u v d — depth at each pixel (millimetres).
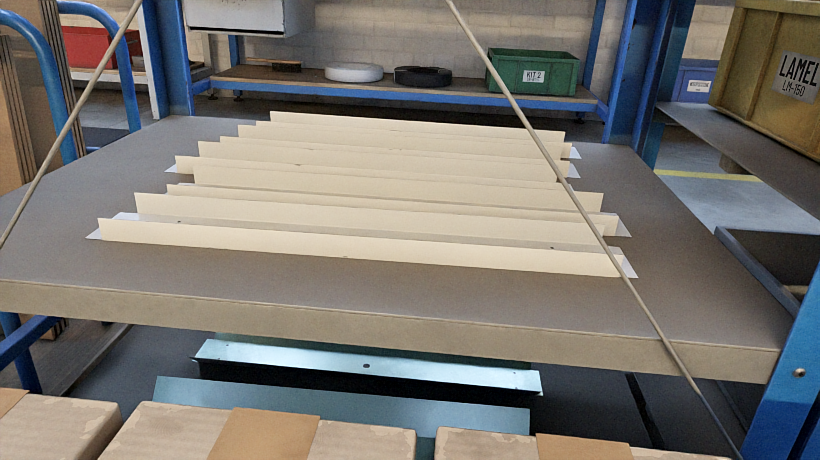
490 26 2879
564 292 507
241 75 2722
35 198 651
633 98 937
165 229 549
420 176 715
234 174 705
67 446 282
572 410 819
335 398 777
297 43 3011
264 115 2825
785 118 696
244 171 702
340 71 2647
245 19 2340
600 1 2693
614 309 484
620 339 451
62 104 826
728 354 447
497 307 479
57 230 578
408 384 856
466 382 864
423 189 692
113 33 955
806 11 658
